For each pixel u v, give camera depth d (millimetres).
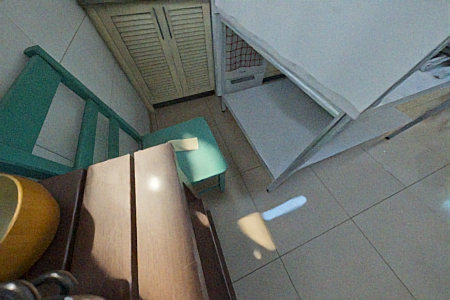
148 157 258
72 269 171
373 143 1292
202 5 974
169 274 168
